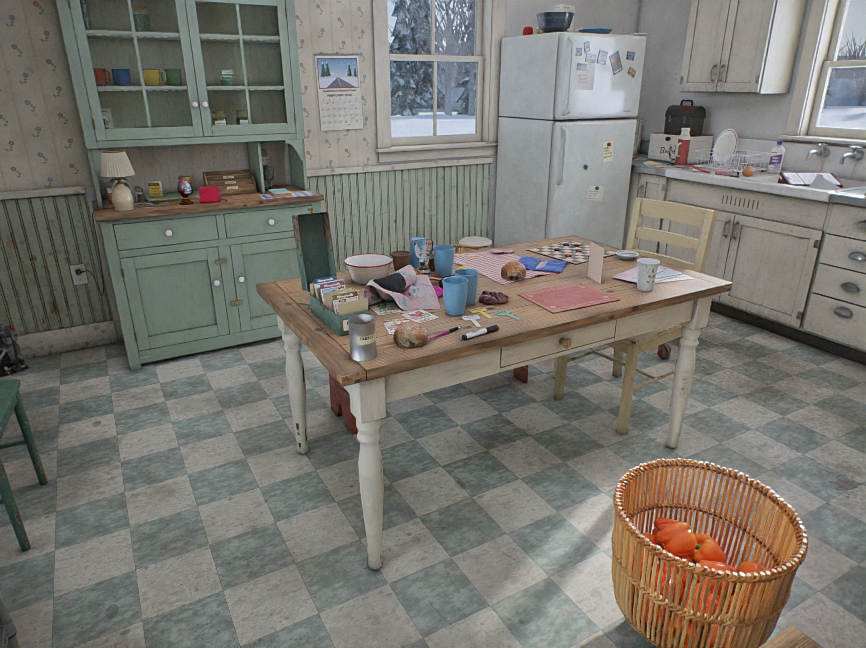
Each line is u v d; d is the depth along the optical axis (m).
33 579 1.905
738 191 3.728
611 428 2.734
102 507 2.229
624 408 2.639
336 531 2.108
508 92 4.268
